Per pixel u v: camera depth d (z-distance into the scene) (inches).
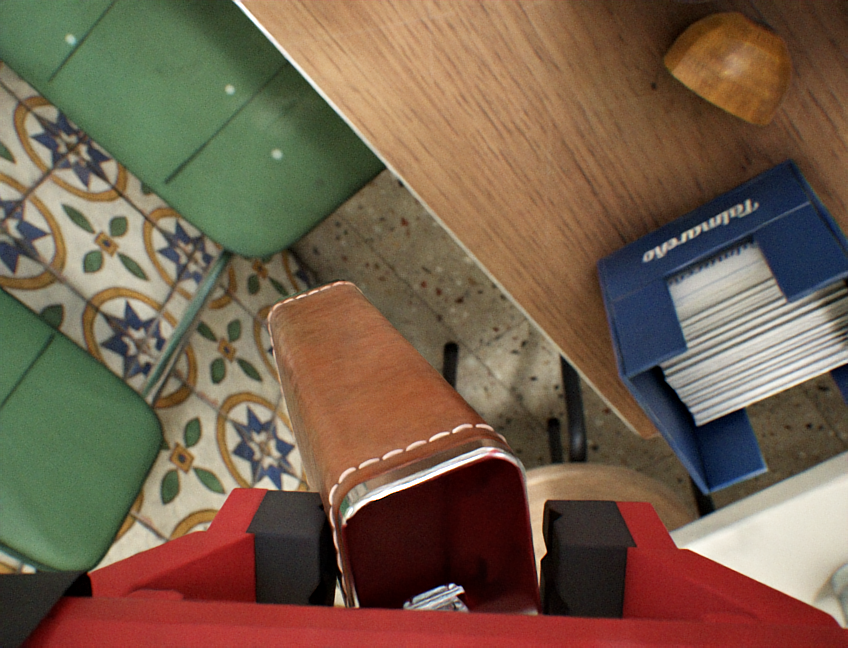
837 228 14.81
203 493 37.23
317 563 4.24
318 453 4.47
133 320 39.33
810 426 58.55
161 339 40.18
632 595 4.11
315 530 4.27
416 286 54.61
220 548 4.01
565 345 20.29
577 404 40.54
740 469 16.86
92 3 28.04
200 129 30.28
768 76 14.28
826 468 22.86
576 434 39.32
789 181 16.61
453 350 56.22
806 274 14.45
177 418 38.33
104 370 26.15
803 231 15.29
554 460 56.57
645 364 15.35
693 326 16.80
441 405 4.38
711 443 17.80
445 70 16.73
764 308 16.33
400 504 3.73
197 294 32.05
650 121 16.98
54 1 28.13
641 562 4.03
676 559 3.98
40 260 36.66
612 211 18.18
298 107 29.52
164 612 2.83
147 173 31.84
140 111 30.18
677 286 16.92
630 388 15.64
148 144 30.98
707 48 14.38
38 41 29.05
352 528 3.70
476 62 16.59
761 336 16.72
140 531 33.49
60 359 24.97
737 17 14.57
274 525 4.31
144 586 3.63
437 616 2.86
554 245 18.76
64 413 24.21
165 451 36.72
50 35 28.83
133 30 28.45
